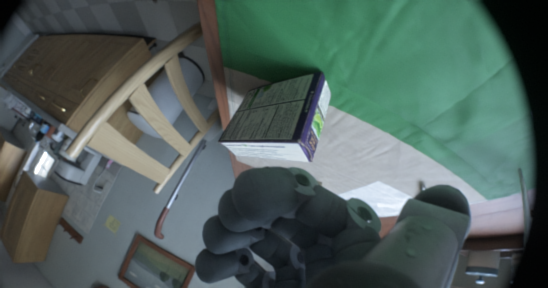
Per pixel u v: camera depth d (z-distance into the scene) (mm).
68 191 1131
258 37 118
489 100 61
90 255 997
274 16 98
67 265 940
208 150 1321
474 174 118
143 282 975
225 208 72
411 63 83
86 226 1058
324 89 123
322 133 195
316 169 288
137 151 461
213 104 1451
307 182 68
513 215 109
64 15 890
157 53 338
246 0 93
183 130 1370
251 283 88
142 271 1000
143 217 1129
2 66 923
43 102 747
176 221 1136
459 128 95
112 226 1086
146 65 327
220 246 77
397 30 71
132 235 1081
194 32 375
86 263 972
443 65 70
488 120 71
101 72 810
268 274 94
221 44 135
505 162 80
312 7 83
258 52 131
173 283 992
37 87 787
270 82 157
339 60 109
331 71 120
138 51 938
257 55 134
